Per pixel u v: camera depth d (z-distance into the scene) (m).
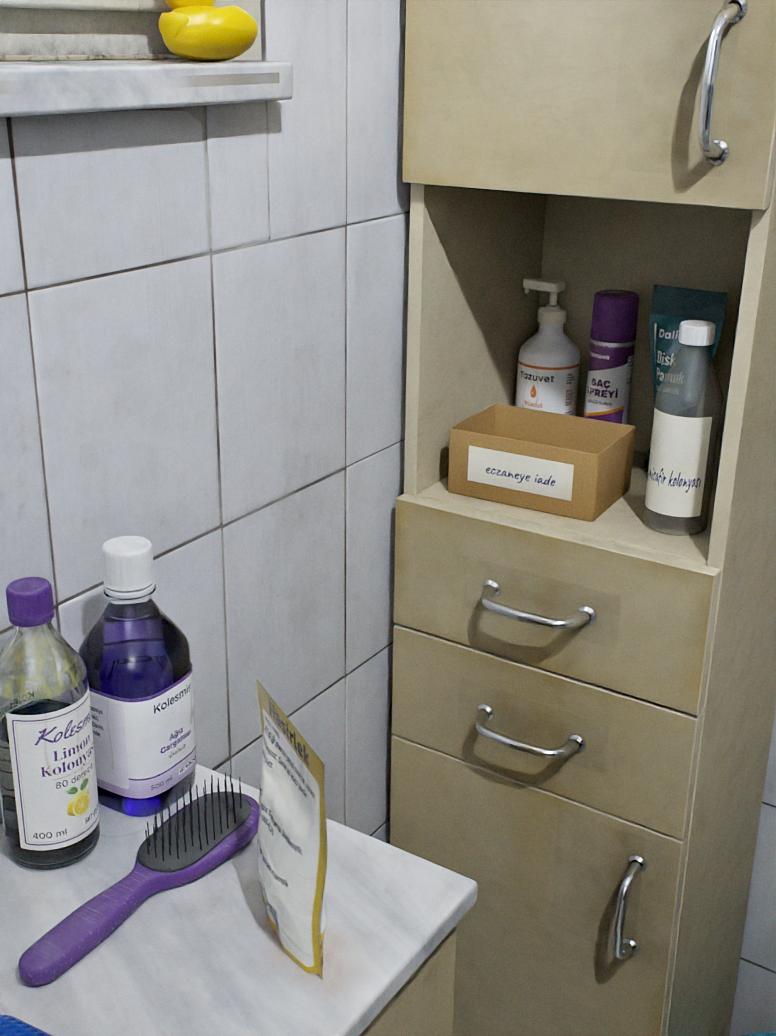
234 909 0.853
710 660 1.203
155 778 0.937
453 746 1.399
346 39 1.116
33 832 0.874
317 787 0.743
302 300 1.143
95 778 0.900
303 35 1.062
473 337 1.376
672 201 1.067
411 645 1.388
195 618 1.110
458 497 1.330
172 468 1.039
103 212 0.912
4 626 0.917
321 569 1.272
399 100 1.206
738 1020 1.697
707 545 1.211
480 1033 1.518
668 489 1.216
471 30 1.123
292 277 1.123
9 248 0.846
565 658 1.276
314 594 1.271
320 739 1.344
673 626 1.193
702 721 1.229
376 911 0.852
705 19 1.008
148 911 0.850
